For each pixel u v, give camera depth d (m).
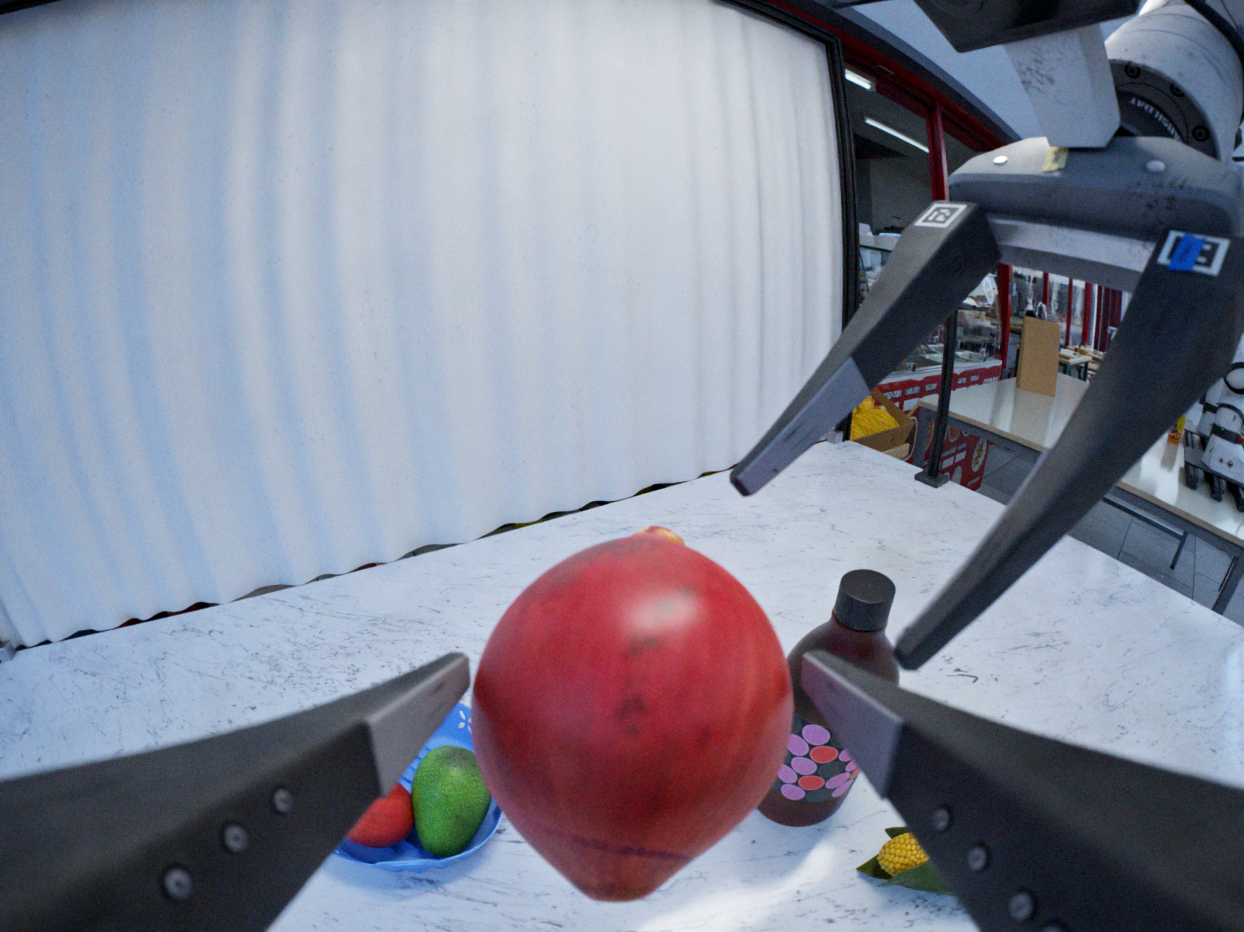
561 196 0.702
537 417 0.817
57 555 0.444
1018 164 0.100
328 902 0.254
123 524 0.516
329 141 0.506
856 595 0.274
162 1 0.267
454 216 0.639
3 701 0.299
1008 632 0.497
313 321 0.596
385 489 0.720
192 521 0.567
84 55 0.240
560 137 0.665
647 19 0.635
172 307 0.477
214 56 0.361
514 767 0.079
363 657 0.549
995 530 0.070
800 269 0.964
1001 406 1.479
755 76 0.770
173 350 0.495
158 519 0.550
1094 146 0.073
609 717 0.076
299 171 0.508
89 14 0.215
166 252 0.444
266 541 0.653
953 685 0.445
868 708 0.065
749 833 0.337
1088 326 4.701
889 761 0.055
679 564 0.102
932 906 0.224
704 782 0.074
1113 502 1.946
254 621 0.592
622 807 0.072
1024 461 3.086
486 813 0.334
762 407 1.048
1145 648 0.377
